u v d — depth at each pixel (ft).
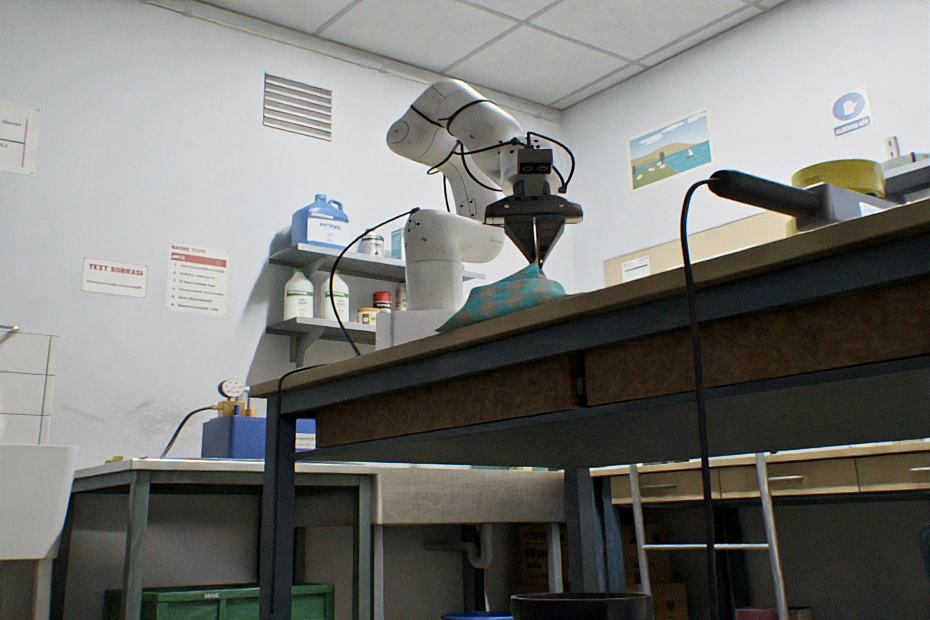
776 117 12.319
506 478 10.422
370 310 11.663
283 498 4.997
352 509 9.711
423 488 9.797
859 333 2.827
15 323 9.922
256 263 11.689
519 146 4.434
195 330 11.008
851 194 3.473
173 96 11.680
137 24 11.676
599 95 14.988
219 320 11.209
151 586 9.965
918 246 2.521
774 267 2.829
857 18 11.655
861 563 10.423
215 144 11.824
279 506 4.972
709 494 2.755
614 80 14.593
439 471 9.956
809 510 11.004
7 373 9.737
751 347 3.110
